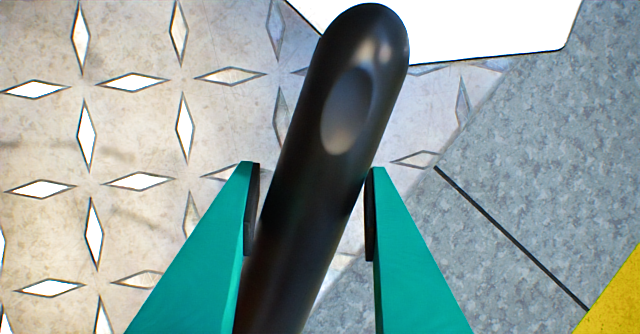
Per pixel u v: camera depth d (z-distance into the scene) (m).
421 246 0.229
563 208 1.071
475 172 1.045
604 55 1.079
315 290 0.262
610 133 1.083
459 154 1.040
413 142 0.439
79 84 0.404
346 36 0.235
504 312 1.058
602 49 1.078
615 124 1.084
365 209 0.256
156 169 0.413
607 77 1.080
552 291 1.071
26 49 0.398
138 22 0.409
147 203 0.412
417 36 0.242
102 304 0.409
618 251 1.090
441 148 0.443
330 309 1.012
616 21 1.082
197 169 0.417
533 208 1.063
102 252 0.408
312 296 0.262
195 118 0.416
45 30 0.400
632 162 1.091
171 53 0.413
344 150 0.242
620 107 1.085
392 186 0.257
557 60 1.065
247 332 0.264
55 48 0.401
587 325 1.083
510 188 1.055
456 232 1.042
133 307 0.412
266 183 0.424
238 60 0.420
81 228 0.406
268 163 0.424
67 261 0.405
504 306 1.058
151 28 0.410
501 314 1.058
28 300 0.402
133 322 0.196
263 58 0.422
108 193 0.408
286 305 0.259
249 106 0.421
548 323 1.072
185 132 0.415
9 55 0.397
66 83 0.403
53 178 0.403
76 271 0.406
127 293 0.411
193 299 0.205
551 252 1.070
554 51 0.243
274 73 0.423
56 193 0.403
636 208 1.094
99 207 0.408
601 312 1.087
